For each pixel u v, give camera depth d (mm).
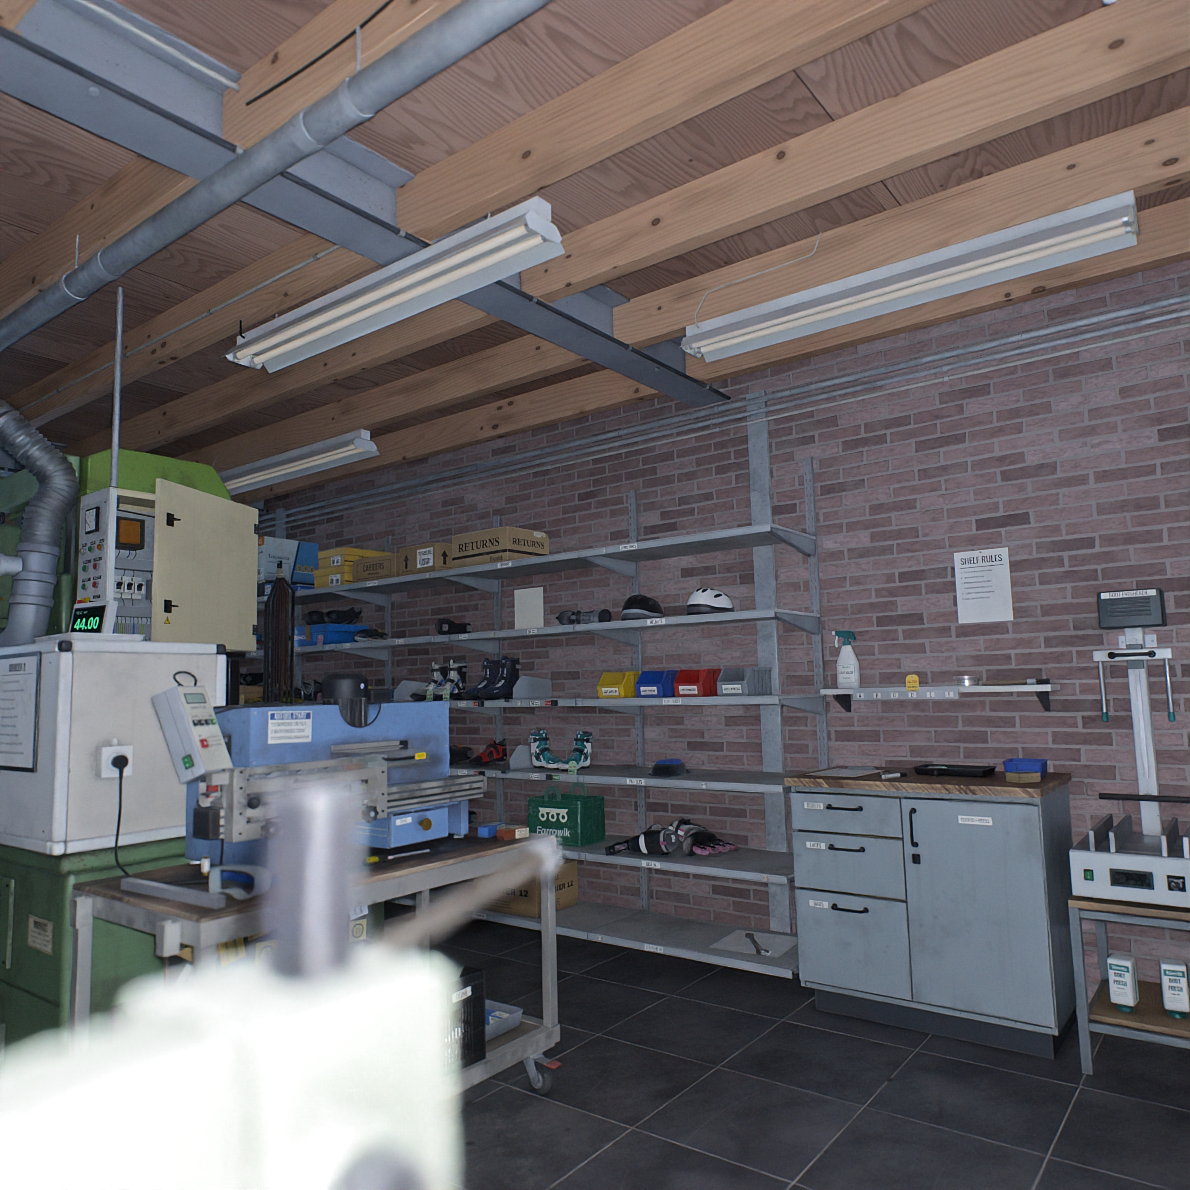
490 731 5266
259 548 6041
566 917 4392
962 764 3640
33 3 1844
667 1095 2761
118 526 3466
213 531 3487
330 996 334
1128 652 3118
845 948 3317
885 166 2505
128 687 2556
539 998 3656
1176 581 3236
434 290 2940
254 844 2365
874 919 3259
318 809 360
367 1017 335
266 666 5584
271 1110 298
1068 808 3356
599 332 3533
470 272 2777
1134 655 3067
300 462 5159
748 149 2734
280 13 2142
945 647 3715
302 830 363
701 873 3780
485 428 5097
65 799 2395
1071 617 3438
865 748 3890
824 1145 2439
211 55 2276
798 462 4184
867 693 3685
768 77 2125
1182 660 3210
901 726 3803
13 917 2600
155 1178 275
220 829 2240
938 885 3132
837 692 3778
